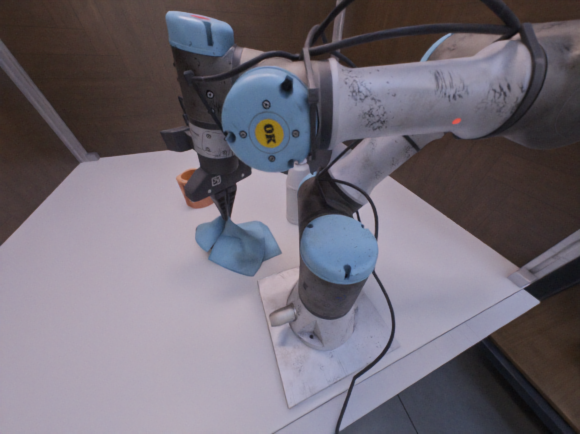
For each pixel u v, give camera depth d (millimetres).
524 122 133
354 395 280
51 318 345
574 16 314
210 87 203
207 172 287
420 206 609
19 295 374
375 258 200
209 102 214
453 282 415
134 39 635
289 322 324
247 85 102
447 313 367
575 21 127
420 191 637
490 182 461
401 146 237
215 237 407
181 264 432
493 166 449
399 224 546
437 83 125
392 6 586
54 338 322
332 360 297
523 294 402
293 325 309
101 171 721
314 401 272
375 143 250
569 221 365
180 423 254
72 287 387
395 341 319
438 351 323
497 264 453
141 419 256
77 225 514
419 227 538
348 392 266
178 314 354
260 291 376
